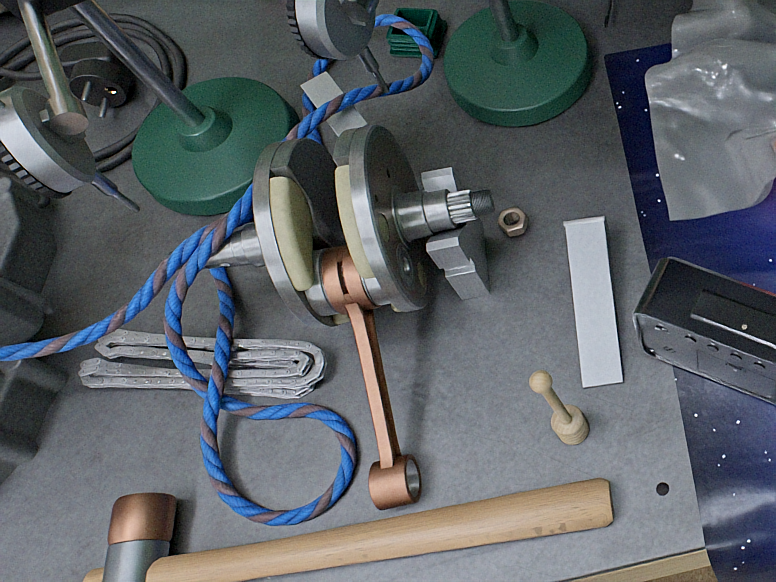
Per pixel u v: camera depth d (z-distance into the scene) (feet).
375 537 1.520
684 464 1.650
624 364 1.750
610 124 2.044
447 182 1.688
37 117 1.307
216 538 1.588
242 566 1.496
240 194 1.899
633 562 1.566
